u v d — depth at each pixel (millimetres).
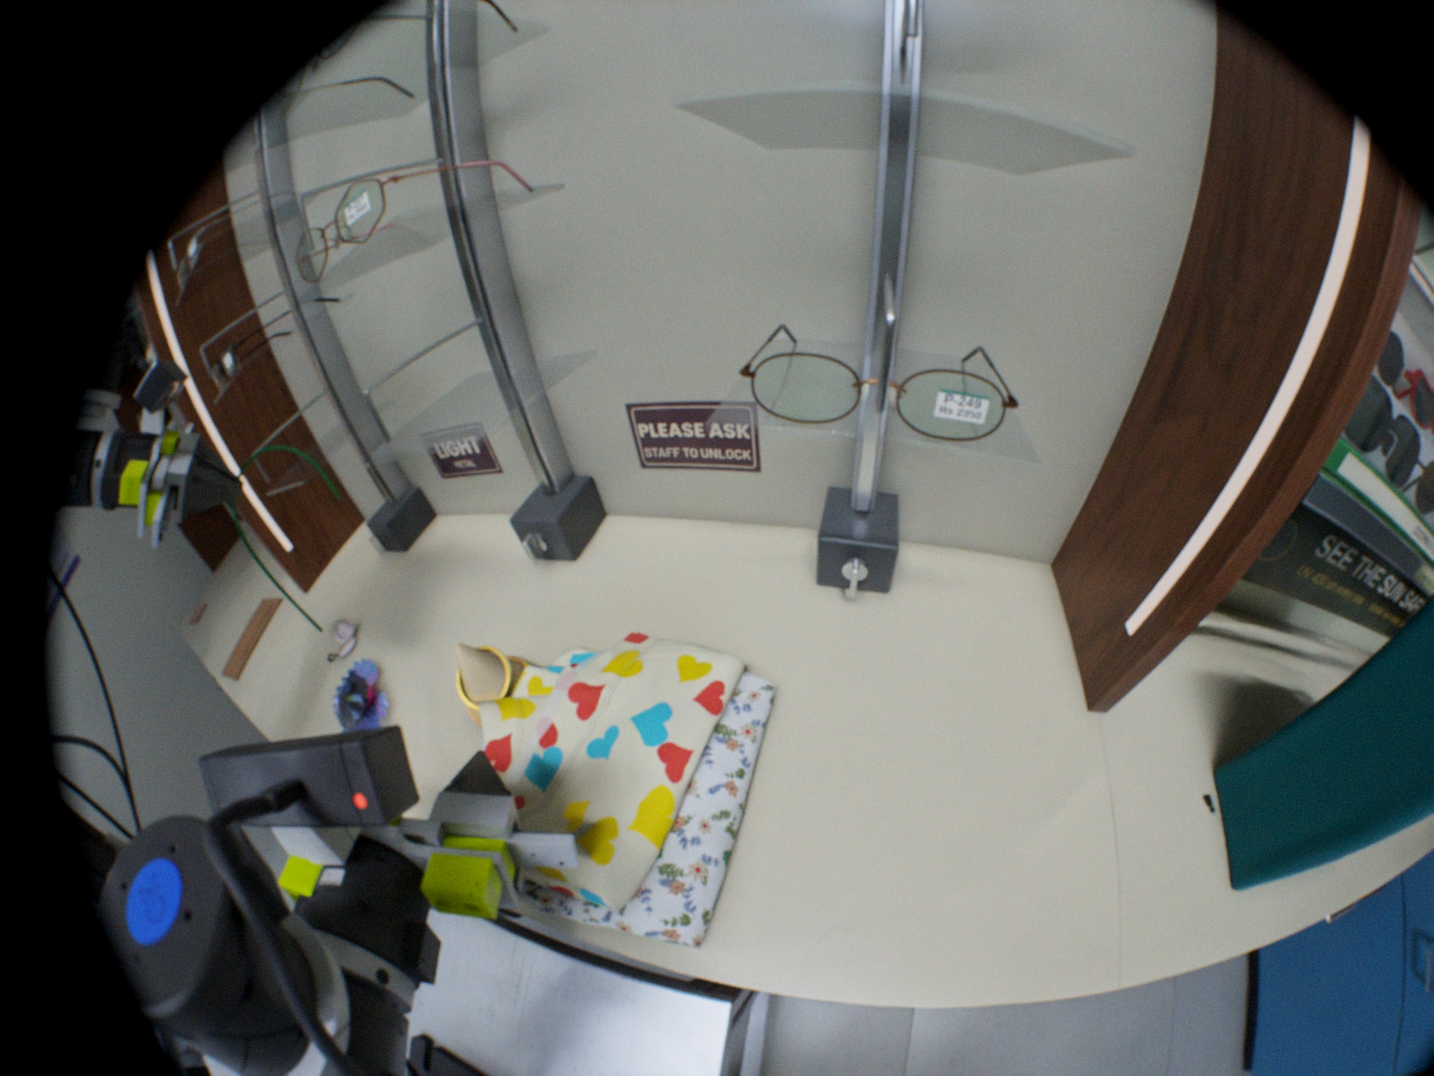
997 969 212
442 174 121
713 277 251
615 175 178
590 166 169
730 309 272
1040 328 242
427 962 100
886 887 249
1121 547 290
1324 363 76
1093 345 238
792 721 321
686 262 241
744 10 71
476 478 434
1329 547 274
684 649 330
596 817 228
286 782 72
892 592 398
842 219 207
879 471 341
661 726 274
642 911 212
